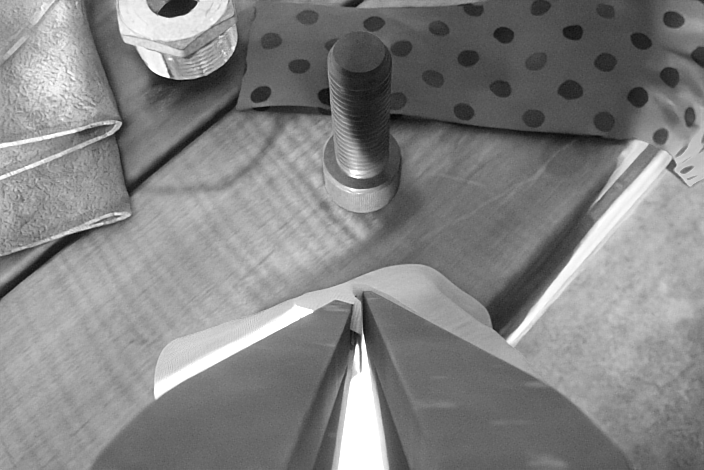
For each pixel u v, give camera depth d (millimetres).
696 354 1108
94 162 270
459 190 273
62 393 240
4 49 283
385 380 113
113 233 265
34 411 237
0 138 269
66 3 295
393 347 108
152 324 250
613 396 1080
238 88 293
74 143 272
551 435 77
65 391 240
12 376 242
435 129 284
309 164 277
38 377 242
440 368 99
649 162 320
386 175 253
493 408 85
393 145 258
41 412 237
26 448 232
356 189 251
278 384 93
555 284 334
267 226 266
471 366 99
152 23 274
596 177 275
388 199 265
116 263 260
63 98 276
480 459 73
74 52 283
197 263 260
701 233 1195
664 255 1178
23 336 248
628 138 282
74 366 244
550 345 1114
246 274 258
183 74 291
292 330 116
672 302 1144
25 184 267
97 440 233
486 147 281
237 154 279
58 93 277
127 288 256
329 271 258
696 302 1144
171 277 257
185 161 278
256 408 85
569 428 79
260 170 276
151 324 250
